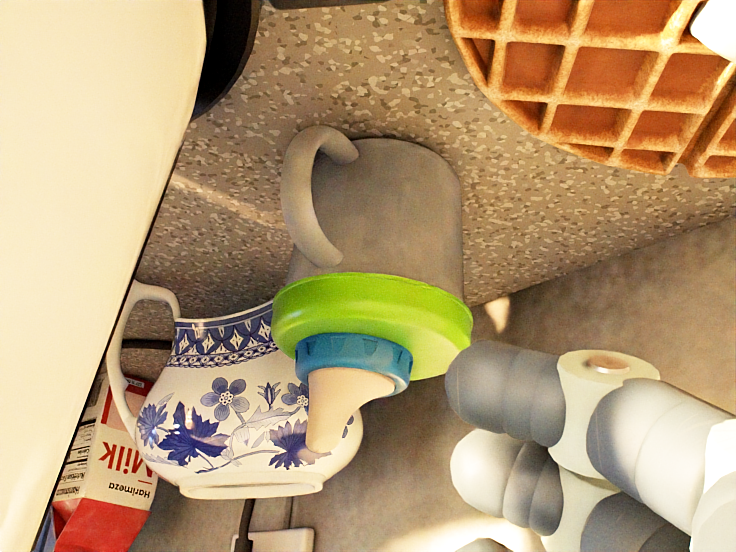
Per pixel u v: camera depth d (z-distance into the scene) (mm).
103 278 170
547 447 110
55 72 151
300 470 379
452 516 399
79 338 164
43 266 149
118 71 166
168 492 651
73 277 158
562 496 104
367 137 305
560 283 395
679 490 80
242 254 405
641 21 223
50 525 838
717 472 76
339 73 273
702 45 222
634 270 363
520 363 99
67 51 153
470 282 410
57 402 159
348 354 273
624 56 236
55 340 154
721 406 309
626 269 366
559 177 317
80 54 156
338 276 267
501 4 216
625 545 95
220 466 374
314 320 270
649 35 223
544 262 383
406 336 275
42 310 150
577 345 374
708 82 241
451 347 280
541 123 260
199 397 376
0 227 140
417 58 263
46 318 151
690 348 328
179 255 413
